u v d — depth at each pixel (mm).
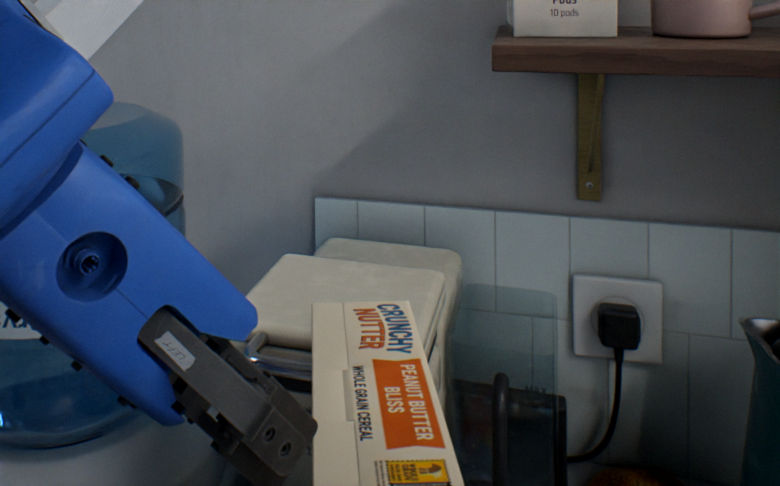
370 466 307
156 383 228
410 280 591
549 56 555
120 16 256
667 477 690
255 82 839
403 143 794
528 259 753
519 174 762
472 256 769
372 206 797
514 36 620
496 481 553
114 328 219
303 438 282
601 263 734
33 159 164
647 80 723
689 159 716
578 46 549
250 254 850
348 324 430
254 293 572
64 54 172
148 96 878
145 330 230
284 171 834
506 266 760
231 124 850
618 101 732
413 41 786
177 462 631
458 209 771
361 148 808
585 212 745
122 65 886
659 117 722
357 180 810
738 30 577
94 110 175
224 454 267
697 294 710
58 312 211
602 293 726
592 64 546
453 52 775
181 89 865
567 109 745
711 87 708
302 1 819
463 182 778
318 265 624
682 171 718
